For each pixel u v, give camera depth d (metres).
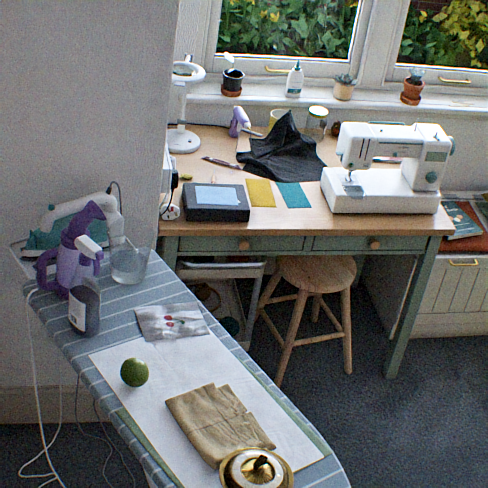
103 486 2.771
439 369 3.437
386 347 3.505
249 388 1.971
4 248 2.503
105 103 2.283
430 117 3.450
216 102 3.210
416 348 3.522
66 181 2.406
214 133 3.207
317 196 2.956
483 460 3.066
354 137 2.757
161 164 2.430
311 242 2.877
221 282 3.461
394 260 3.487
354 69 3.407
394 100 3.395
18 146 2.311
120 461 2.866
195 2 2.993
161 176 2.454
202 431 1.833
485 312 3.537
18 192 2.398
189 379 1.969
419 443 3.102
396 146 2.807
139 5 2.134
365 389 3.296
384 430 3.135
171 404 1.877
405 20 3.326
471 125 3.522
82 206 2.252
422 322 3.498
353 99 3.349
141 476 2.828
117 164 2.404
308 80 3.381
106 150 2.370
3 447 2.836
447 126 3.505
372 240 2.909
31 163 2.350
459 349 3.550
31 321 2.688
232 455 1.738
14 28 2.106
